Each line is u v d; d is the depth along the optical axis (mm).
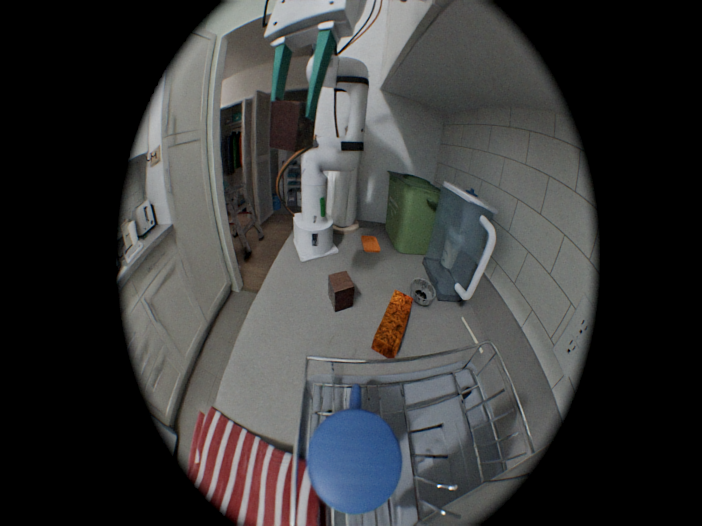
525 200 216
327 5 81
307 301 353
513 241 261
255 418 155
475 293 380
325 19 97
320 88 146
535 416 96
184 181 611
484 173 353
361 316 344
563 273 114
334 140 375
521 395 155
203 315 899
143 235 346
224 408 142
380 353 279
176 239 600
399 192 511
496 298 297
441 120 546
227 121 2261
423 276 480
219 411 134
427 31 137
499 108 239
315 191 413
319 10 85
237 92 1789
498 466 84
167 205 480
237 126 2591
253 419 152
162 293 461
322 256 488
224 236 1157
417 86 380
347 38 384
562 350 87
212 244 1047
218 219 1075
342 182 543
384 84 439
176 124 378
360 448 82
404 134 584
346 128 498
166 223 526
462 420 173
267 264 1880
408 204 478
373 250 541
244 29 430
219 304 1208
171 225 524
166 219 514
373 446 84
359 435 90
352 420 98
